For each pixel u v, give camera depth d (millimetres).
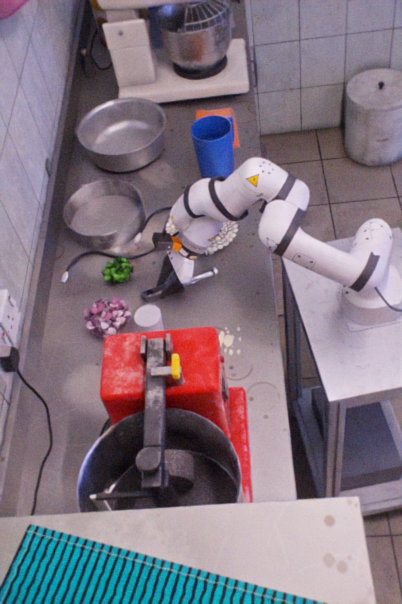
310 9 2961
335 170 3257
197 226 1627
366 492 2143
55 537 650
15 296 1638
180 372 1212
